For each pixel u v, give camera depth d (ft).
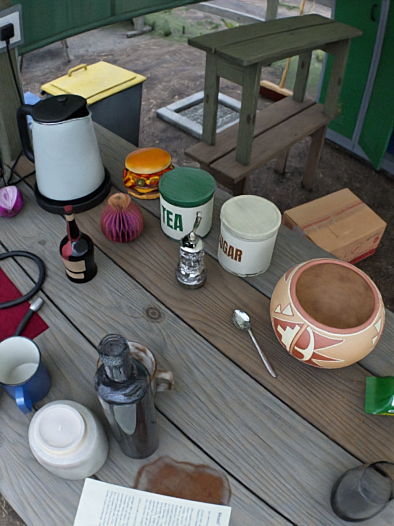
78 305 2.488
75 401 1.895
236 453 1.951
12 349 2.066
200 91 9.448
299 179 7.364
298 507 1.762
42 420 1.750
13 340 2.025
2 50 2.761
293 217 5.792
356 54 6.532
